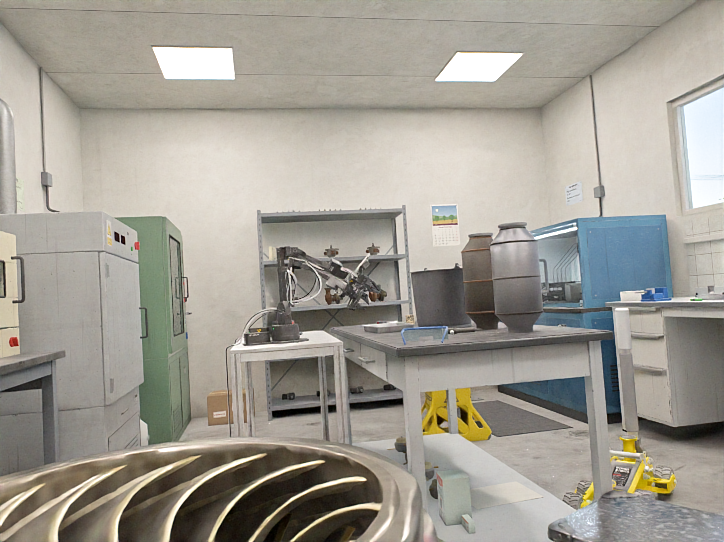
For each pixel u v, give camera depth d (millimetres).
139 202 5363
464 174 5971
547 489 2876
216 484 1305
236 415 2351
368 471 1039
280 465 1260
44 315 2671
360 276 2834
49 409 2309
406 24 4065
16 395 2629
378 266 5744
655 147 4472
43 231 2692
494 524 2012
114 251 2927
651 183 4538
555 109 5888
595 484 1897
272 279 5545
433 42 4385
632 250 4200
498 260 2021
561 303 4383
